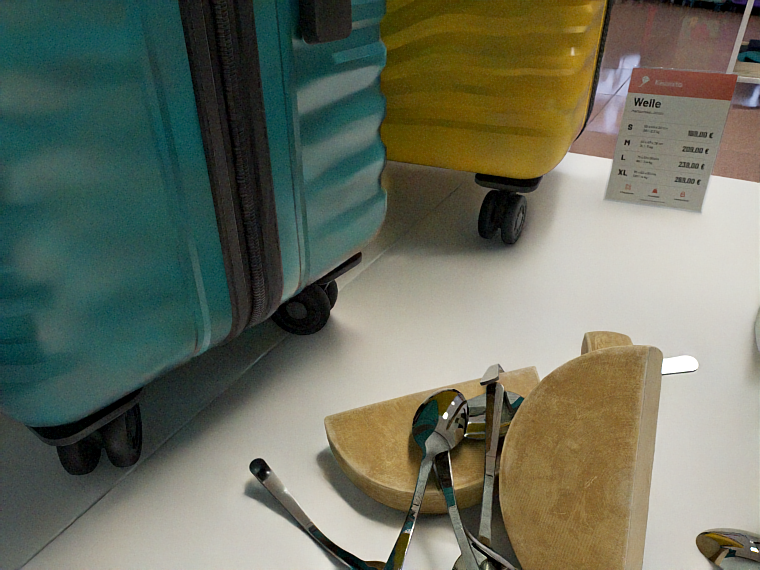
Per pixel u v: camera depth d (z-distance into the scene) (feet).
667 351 1.513
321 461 1.211
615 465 0.888
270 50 0.931
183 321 0.974
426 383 1.413
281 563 1.020
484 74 1.715
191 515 1.103
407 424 1.141
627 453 0.882
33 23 0.665
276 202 1.052
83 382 0.870
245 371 1.458
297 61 0.988
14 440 1.265
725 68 10.339
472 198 2.347
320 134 1.094
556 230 2.102
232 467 1.199
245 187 0.974
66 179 0.754
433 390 1.189
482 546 0.951
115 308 0.873
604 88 9.168
